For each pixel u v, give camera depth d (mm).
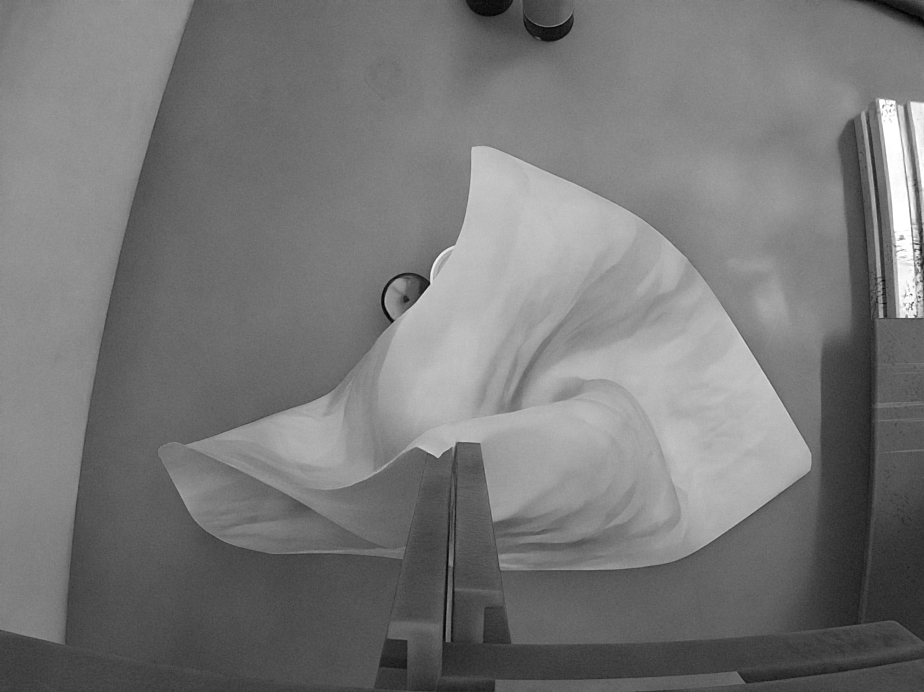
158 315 352
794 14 313
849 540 299
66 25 273
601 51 327
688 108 319
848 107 308
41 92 272
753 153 314
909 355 265
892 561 262
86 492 355
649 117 322
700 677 56
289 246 344
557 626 316
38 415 321
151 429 350
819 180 309
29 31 251
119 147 343
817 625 298
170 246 353
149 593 347
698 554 309
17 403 303
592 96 326
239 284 346
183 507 345
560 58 329
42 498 332
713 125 317
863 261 304
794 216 310
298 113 347
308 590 334
